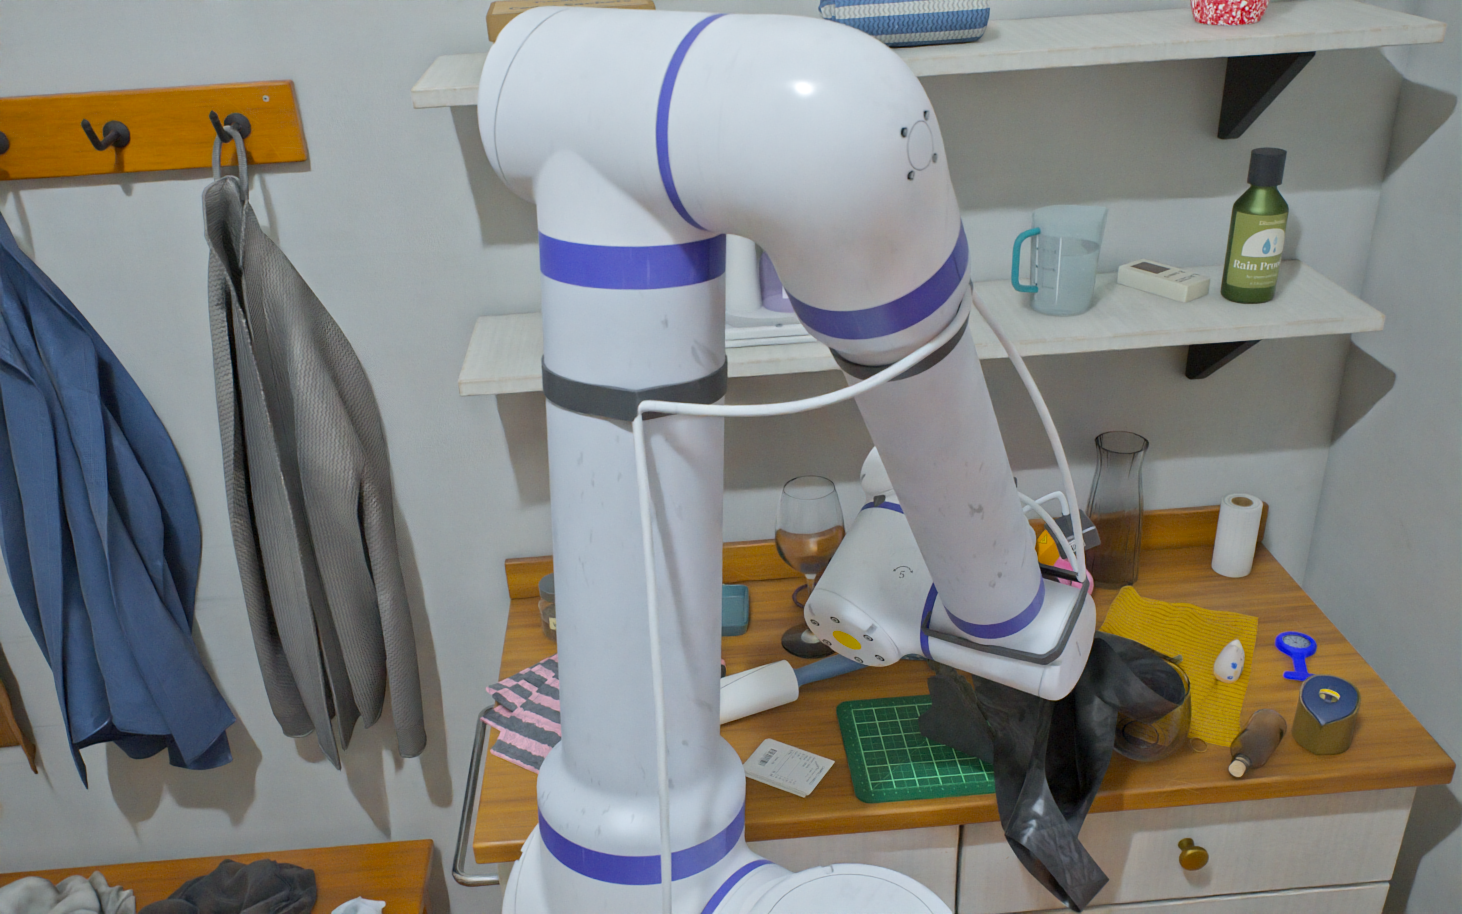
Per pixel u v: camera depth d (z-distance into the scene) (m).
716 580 0.858
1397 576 1.584
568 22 0.727
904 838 1.398
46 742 1.827
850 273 0.689
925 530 0.935
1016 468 1.712
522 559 1.720
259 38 1.398
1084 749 1.286
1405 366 1.534
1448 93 1.413
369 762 1.880
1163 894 1.464
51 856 1.927
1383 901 1.493
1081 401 1.670
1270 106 1.502
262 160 1.440
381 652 1.665
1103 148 1.513
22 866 1.933
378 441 1.608
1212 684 1.494
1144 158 1.522
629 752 0.869
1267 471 1.738
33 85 1.407
